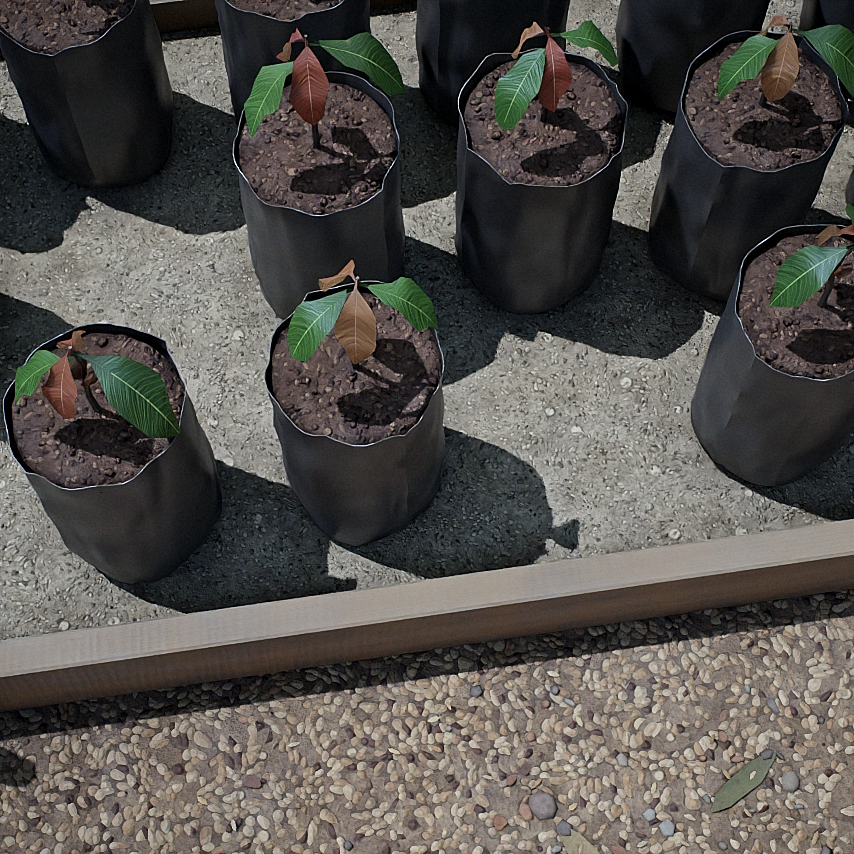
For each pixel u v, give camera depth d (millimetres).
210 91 1298
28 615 1127
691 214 1124
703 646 1171
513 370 1202
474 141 1066
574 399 1192
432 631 1125
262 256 1124
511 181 1053
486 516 1157
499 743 1143
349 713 1151
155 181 1265
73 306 1222
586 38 1004
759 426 1071
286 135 1066
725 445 1120
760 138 1066
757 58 1005
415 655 1168
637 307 1222
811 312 1015
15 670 1071
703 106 1076
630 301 1224
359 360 937
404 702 1154
